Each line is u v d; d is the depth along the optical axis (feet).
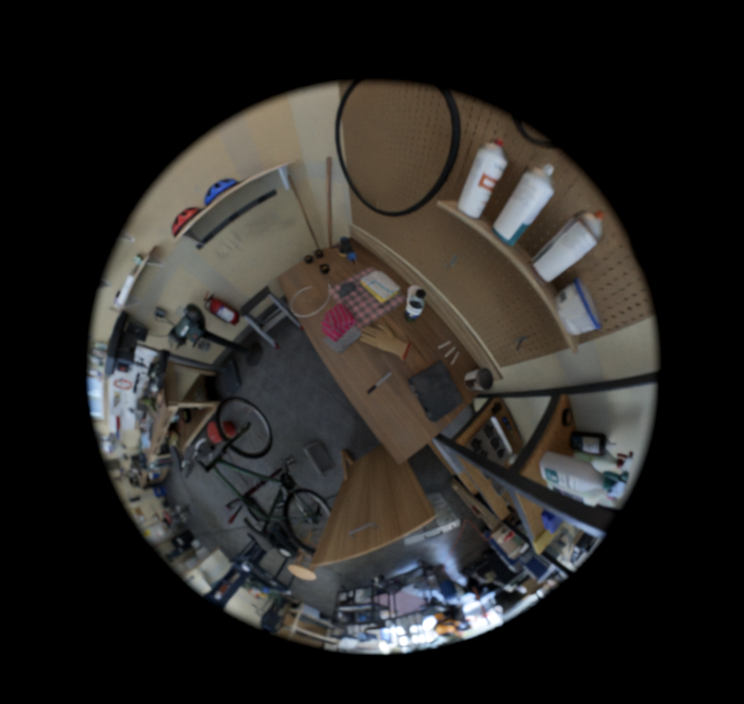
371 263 2.616
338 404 4.876
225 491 3.782
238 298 3.765
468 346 2.174
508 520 1.435
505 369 1.727
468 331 1.983
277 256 3.636
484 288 1.293
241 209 1.593
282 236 3.137
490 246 0.899
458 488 3.855
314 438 4.626
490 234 0.633
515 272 0.856
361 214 1.935
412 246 1.744
